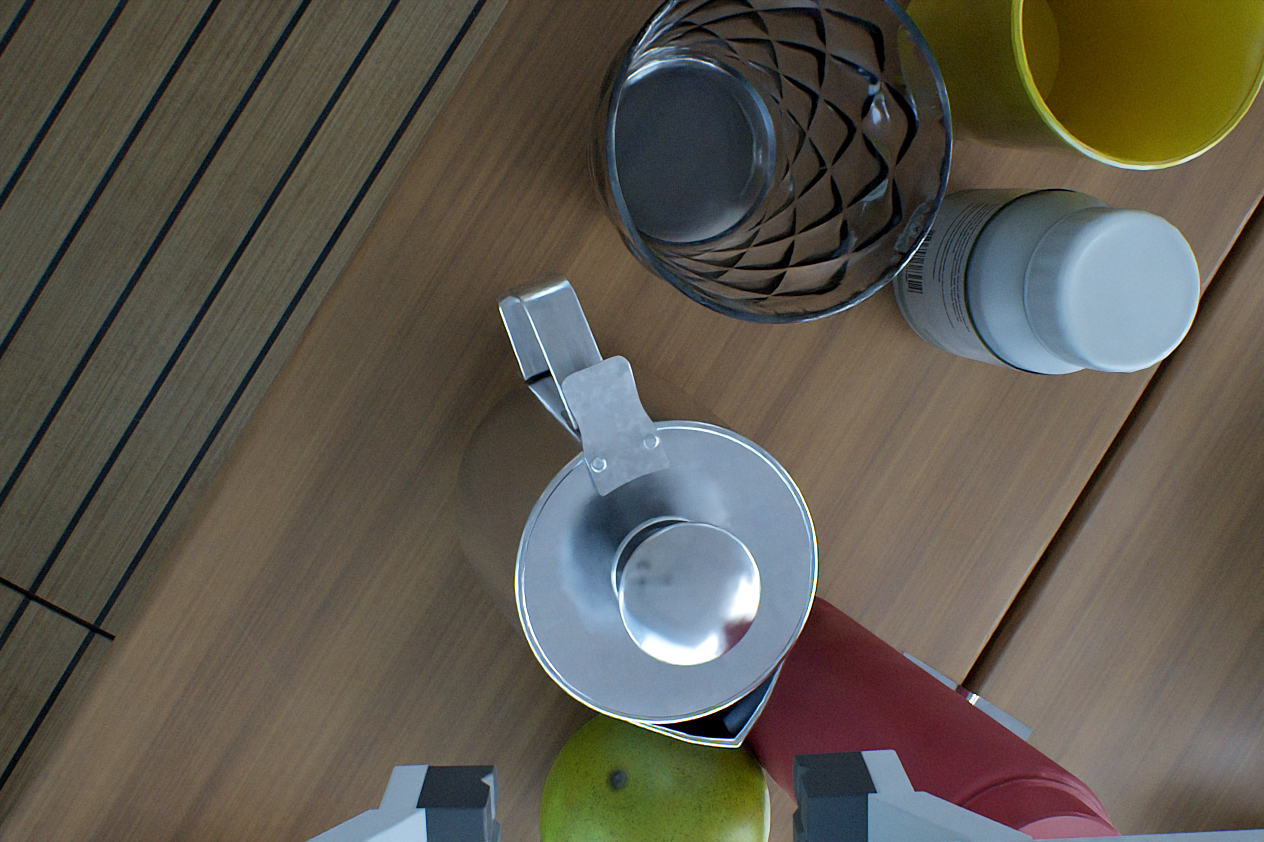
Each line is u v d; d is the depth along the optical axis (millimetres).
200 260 1122
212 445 1146
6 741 1144
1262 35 377
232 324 1135
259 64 1109
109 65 1085
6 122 1075
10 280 1092
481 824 194
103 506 1134
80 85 1082
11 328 1098
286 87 1116
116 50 1084
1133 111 416
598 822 407
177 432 1138
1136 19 422
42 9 1068
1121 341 376
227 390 1142
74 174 1091
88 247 1102
